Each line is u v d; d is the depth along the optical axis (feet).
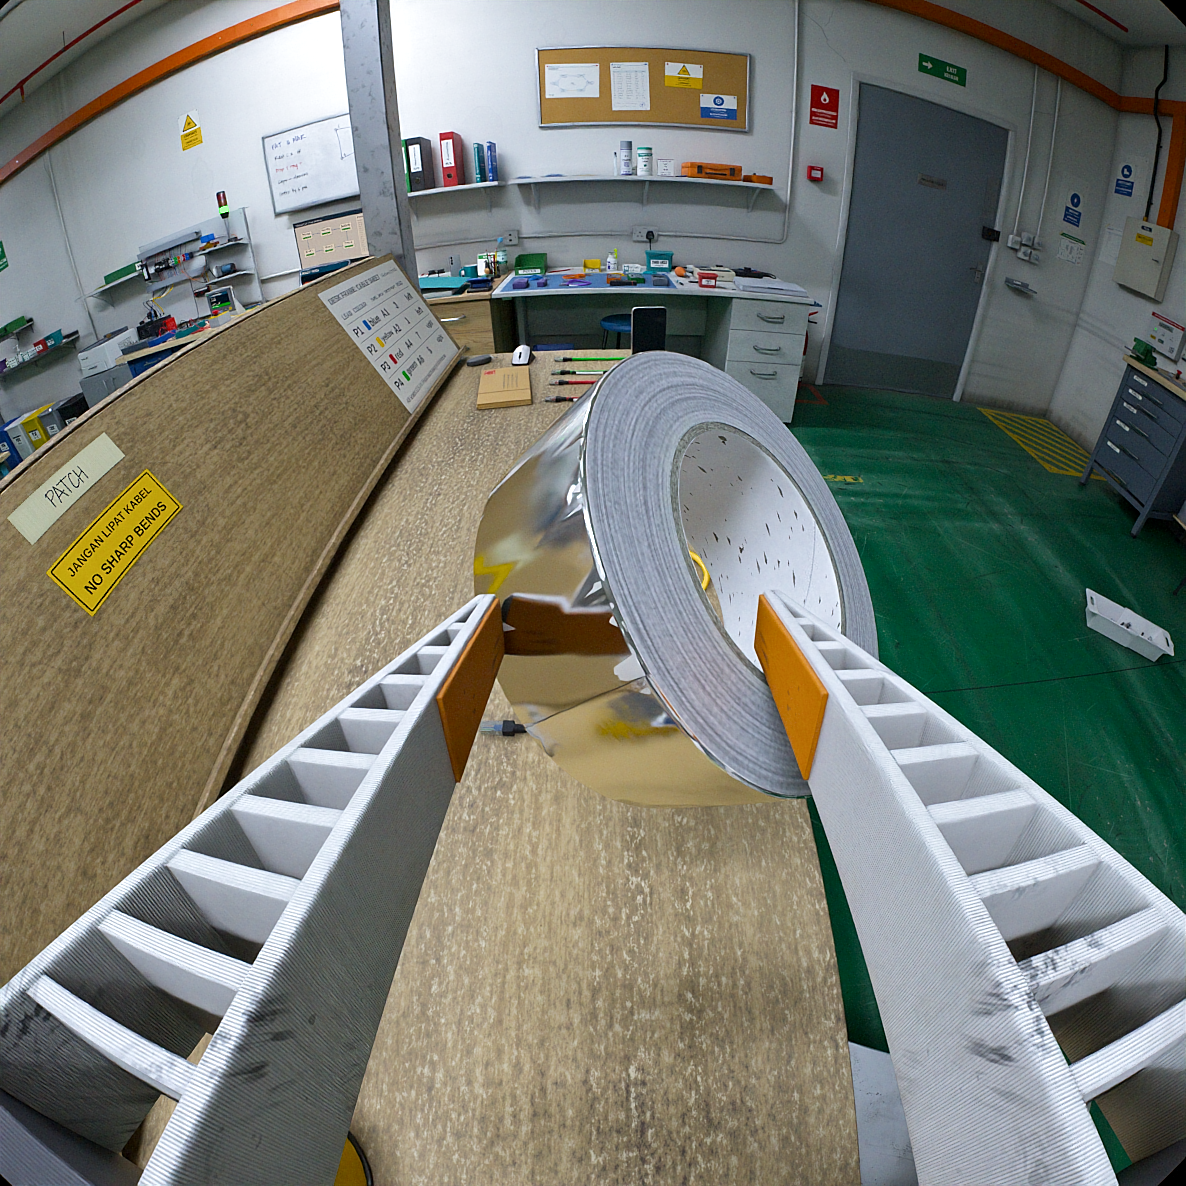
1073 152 5.945
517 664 0.407
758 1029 0.922
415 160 7.169
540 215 8.688
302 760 0.210
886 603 5.620
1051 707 4.325
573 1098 0.828
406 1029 0.935
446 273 9.145
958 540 6.504
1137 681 4.379
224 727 1.449
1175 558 6.155
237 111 6.506
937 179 7.325
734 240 8.875
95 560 1.185
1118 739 3.875
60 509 1.098
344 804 0.218
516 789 1.434
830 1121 0.724
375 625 1.927
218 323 7.727
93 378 8.720
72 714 0.995
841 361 10.445
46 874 0.760
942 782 0.194
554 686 0.383
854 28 5.483
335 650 1.834
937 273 8.739
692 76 6.639
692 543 0.660
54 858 0.799
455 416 3.325
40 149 5.434
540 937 1.123
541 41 6.266
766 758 0.362
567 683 0.371
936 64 5.598
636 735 0.351
